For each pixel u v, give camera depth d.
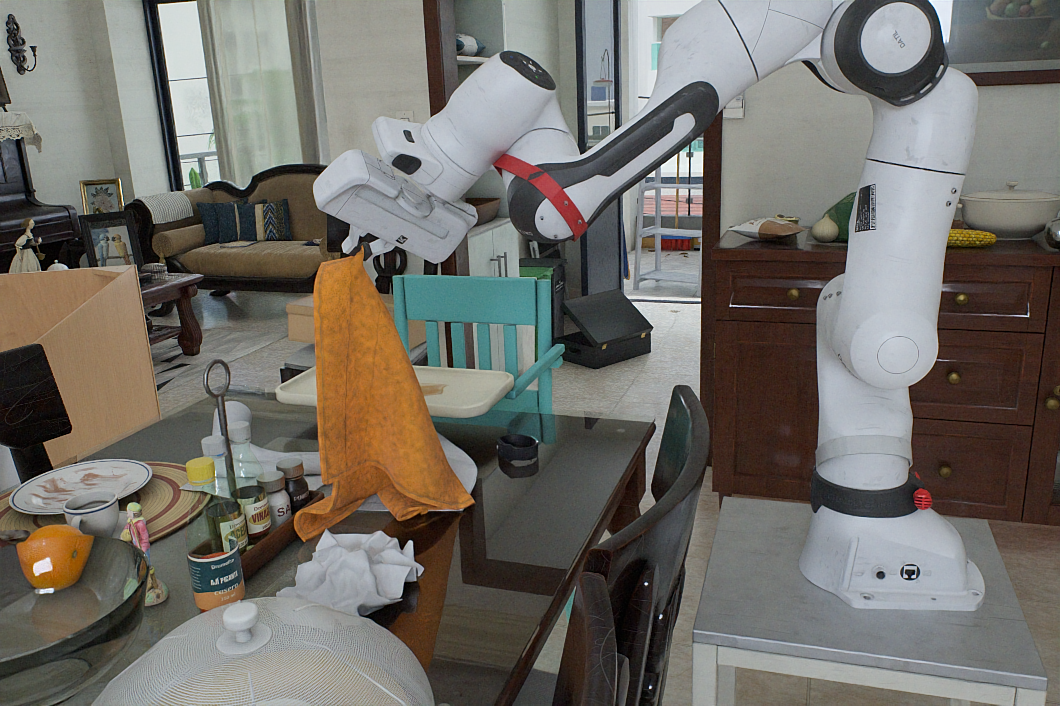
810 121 2.758
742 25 0.953
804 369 2.524
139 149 6.342
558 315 4.713
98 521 1.128
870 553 1.096
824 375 1.128
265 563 1.099
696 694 1.082
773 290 2.490
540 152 0.991
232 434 1.074
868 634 1.038
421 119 3.161
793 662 1.033
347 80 3.209
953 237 2.365
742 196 2.885
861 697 1.949
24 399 1.490
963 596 1.090
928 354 0.967
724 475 2.687
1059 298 2.267
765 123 2.801
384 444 1.183
